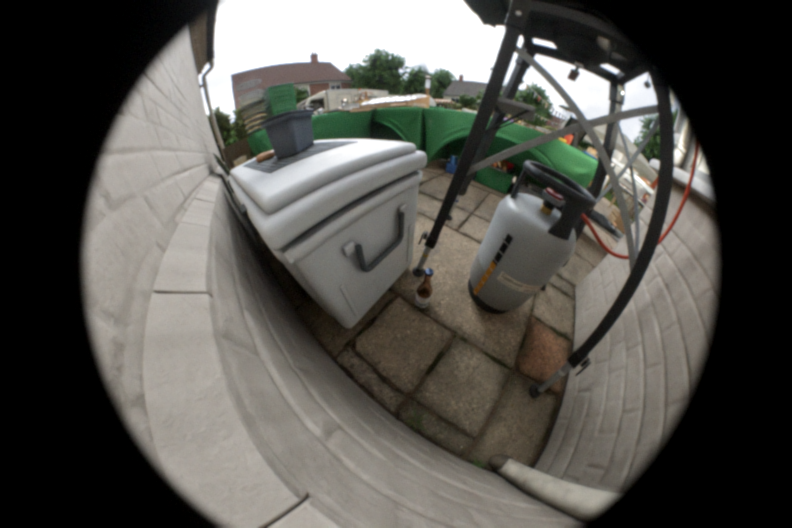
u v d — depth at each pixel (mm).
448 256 882
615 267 397
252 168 391
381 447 160
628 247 137
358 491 54
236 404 57
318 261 313
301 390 163
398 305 694
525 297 491
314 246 282
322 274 339
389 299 713
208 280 125
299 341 353
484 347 564
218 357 74
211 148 783
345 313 495
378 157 332
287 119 300
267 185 234
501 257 461
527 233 358
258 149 1029
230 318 133
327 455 81
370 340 593
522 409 379
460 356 548
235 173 430
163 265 73
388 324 638
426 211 1174
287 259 254
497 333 597
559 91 118
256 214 216
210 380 54
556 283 752
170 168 111
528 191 1298
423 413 418
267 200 196
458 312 670
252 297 256
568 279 769
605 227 801
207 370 58
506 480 179
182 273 94
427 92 4518
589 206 229
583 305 567
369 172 312
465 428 371
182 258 106
